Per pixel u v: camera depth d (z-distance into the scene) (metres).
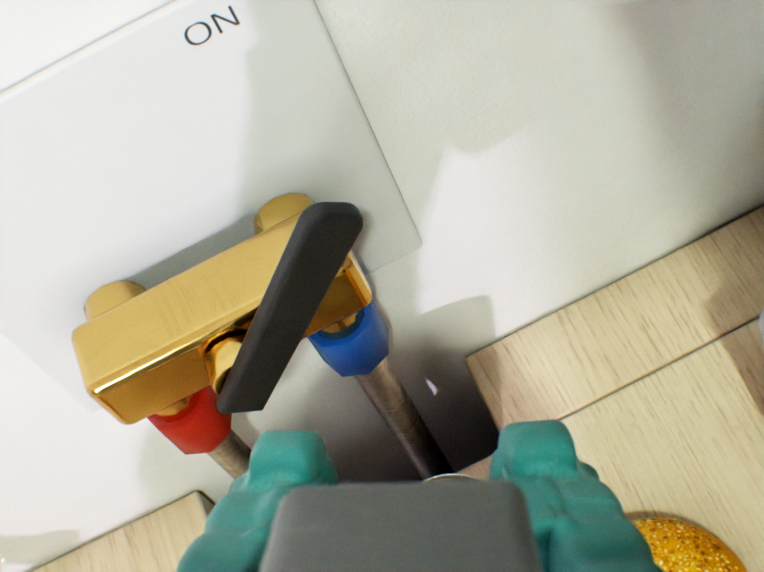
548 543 0.217
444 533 0.133
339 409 0.543
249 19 0.335
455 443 0.618
